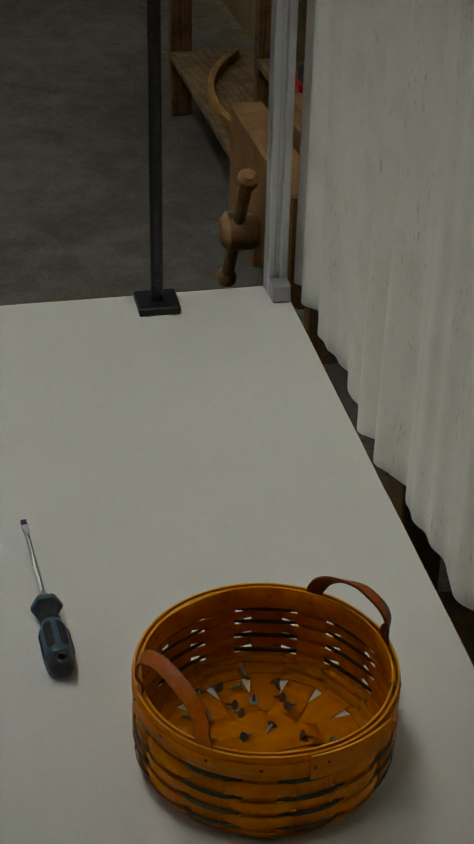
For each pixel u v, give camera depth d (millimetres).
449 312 1557
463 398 1551
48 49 5621
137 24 5897
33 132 4903
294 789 1283
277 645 1502
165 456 1842
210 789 1293
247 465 1828
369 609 1597
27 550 1675
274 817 1295
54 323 2128
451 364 1567
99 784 1376
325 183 2066
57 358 2043
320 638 1478
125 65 5481
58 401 1948
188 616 1439
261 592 1461
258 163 2508
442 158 1534
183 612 1431
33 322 2129
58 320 2135
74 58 5538
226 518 1733
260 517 1736
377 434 1813
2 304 3877
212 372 2018
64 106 5111
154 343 2083
